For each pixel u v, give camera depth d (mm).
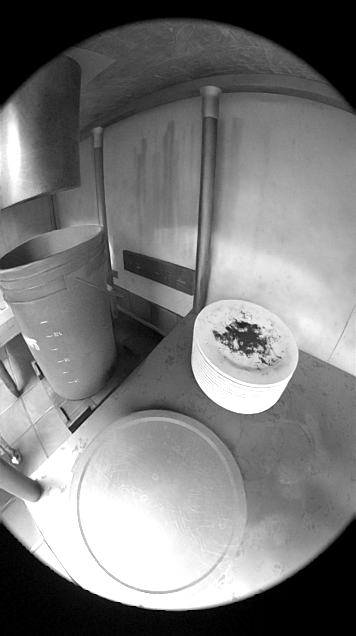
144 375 426
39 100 149
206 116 328
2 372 467
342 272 362
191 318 603
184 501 217
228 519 191
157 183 599
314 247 393
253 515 198
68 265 301
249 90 259
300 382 399
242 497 214
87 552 135
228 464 259
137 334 900
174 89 325
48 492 198
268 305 548
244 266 548
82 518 176
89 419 327
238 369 322
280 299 515
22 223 912
